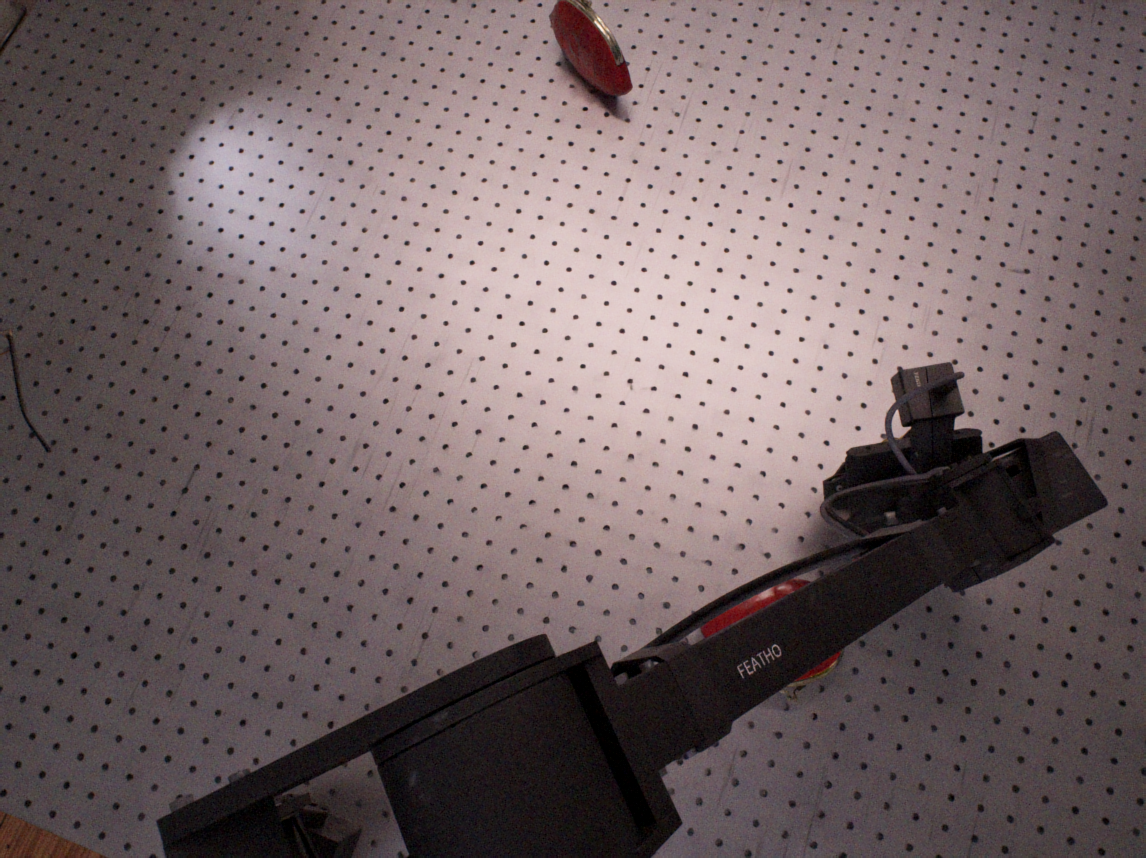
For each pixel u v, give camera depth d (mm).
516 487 780
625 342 824
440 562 760
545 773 240
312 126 917
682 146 894
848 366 809
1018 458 570
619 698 287
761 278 842
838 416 793
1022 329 816
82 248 876
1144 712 702
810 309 829
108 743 719
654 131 902
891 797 687
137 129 923
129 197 895
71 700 731
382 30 956
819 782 693
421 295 847
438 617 744
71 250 876
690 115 907
